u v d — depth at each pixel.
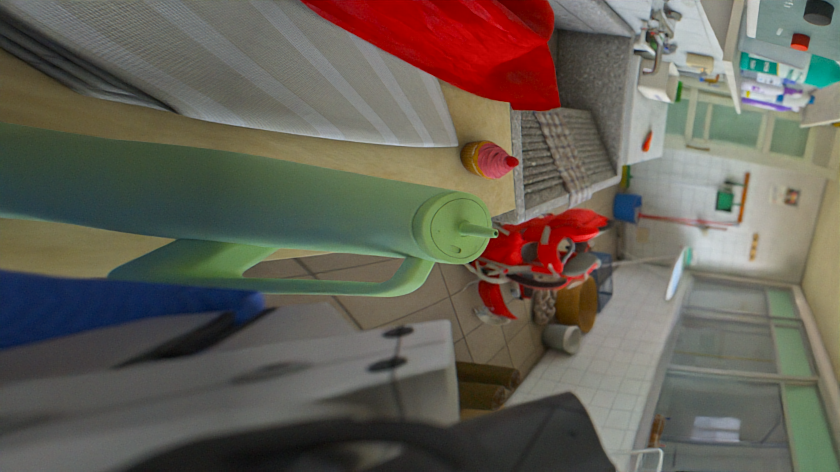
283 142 0.257
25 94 0.215
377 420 0.065
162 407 0.078
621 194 3.108
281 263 0.750
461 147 0.372
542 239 1.203
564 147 0.782
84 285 0.120
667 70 1.112
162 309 0.120
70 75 0.219
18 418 0.075
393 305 0.919
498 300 1.246
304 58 0.259
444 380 0.097
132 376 0.084
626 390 1.909
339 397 0.082
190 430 0.071
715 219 3.655
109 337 0.109
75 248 0.224
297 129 0.253
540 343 1.898
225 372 0.085
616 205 3.070
